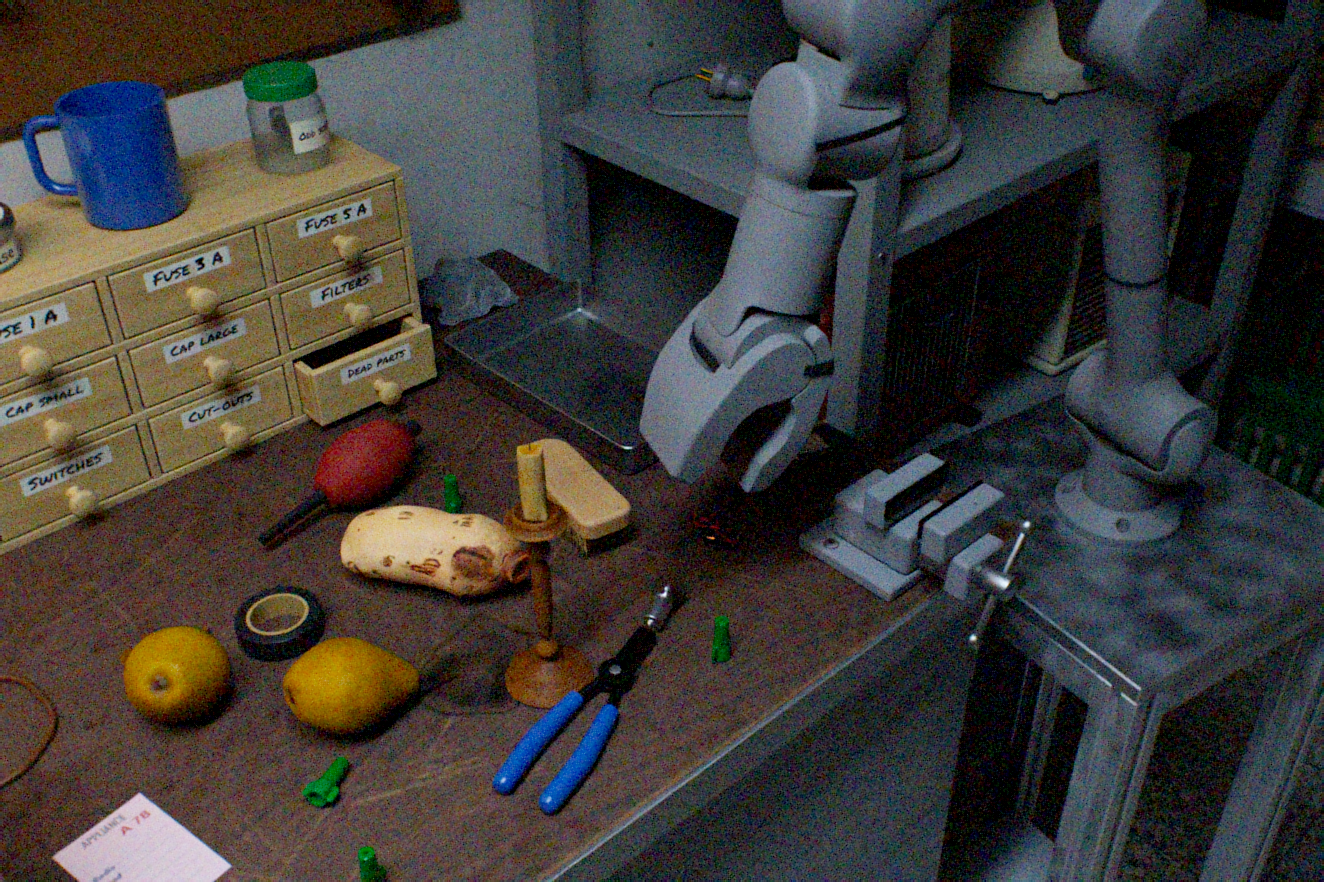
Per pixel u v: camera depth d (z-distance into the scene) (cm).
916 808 115.6
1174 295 184.2
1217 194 192.3
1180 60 85.4
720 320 83.6
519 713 87.8
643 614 93.5
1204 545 111.8
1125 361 104.0
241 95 118.4
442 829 80.1
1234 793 130.6
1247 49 151.1
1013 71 138.6
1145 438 105.7
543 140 140.7
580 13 140.3
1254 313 220.1
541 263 151.7
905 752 108.7
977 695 190.8
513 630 94.4
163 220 103.4
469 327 122.8
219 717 87.9
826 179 80.6
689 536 102.7
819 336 82.4
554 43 132.7
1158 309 100.4
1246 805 130.7
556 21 131.7
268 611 95.4
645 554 101.0
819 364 83.4
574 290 130.4
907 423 149.7
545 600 85.6
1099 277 162.4
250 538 103.3
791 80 75.6
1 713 88.5
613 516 98.7
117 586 98.9
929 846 121.8
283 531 101.5
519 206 145.8
